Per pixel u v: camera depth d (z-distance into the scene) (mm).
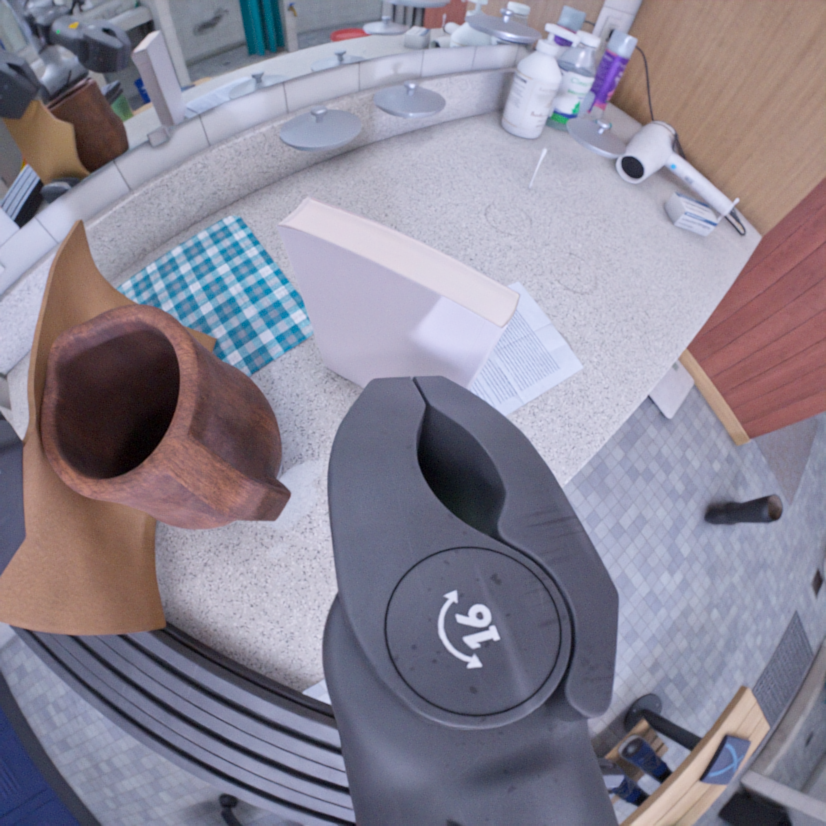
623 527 1184
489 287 166
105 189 278
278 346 350
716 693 972
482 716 52
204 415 165
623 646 1044
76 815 487
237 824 642
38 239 251
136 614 214
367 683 64
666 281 439
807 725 812
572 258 427
